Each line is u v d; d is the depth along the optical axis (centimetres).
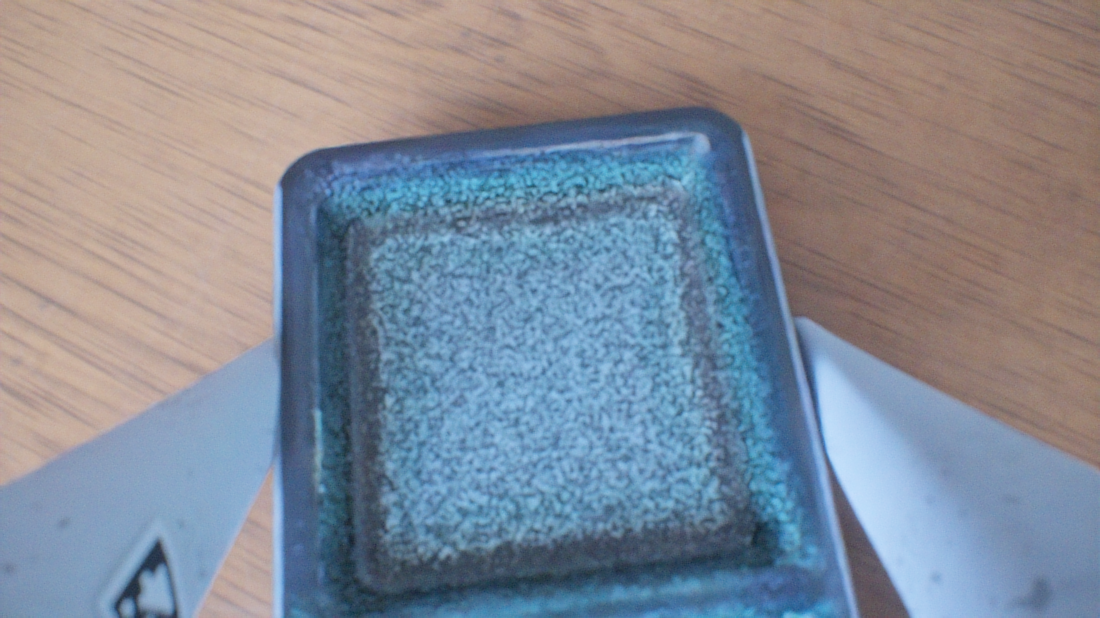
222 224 15.0
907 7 16.3
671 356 12.7
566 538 11.8
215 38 16.5
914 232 14.6
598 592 10.8
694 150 13.0
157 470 8.6
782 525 11.0
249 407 10.6
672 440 12.2
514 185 13.3
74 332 14.3
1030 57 15.9
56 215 15.2
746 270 12.1
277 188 12.7
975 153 15.2
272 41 16.4
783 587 10.6
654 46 16.2
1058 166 15.0
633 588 10.8
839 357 11.3
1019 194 14.8
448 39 16.3
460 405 12.5
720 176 12.7
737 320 12.1
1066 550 6.9
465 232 13.5
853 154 15.2
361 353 12.8
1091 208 14.7
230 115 15.8
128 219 15.1
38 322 14.4
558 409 12.4
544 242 13.4
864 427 9.9
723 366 12.6
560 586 10.9
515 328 12.9
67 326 14.4
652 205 13.6
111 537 7.5
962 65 15.8
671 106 15.7
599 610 10.7
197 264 14.7
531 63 16.1
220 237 14.9
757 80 15.8
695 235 13.4
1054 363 13.7
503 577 11.6
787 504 11.0
